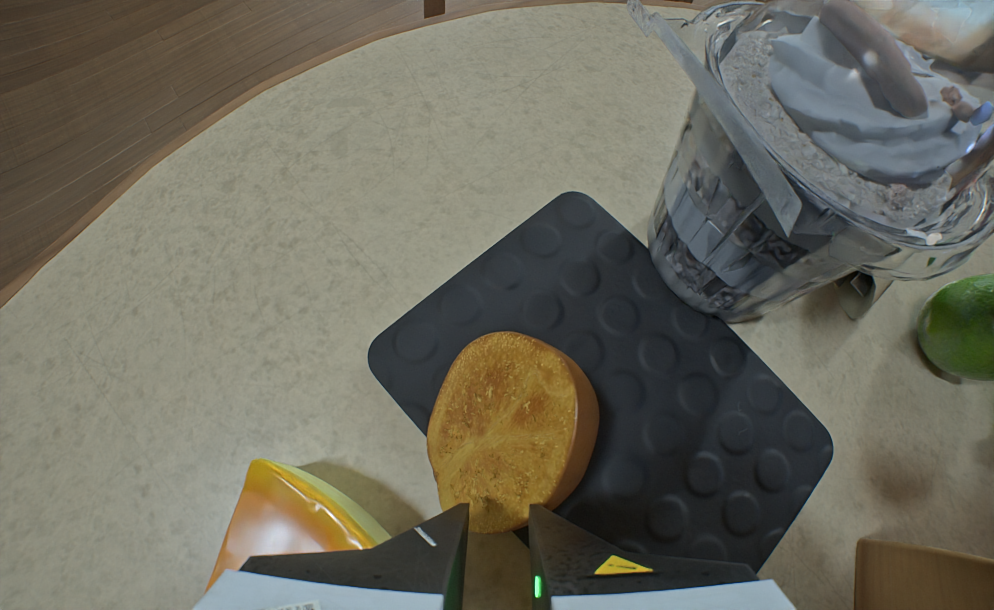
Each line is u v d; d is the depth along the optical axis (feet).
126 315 0.666
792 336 0.727
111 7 4.664
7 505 0.544
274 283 0.705
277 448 0.611
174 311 0.675
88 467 0.571
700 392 0.666
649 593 0.220
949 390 0.705
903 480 0.637
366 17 4.666
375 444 0.624
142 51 4.371
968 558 0.459
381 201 0.774
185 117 3.998
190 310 0.678
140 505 0.559
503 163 0.820
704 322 0.711
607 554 0.285
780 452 0.635
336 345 0.674
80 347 0.639
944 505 0.625
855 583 0.571
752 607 0.201
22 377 0.612
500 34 0.966
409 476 0.611
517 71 0.919
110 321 0.660
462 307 0.695
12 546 0.526
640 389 0.663
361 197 0.775
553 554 0.289
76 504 0.551
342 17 4.653
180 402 0.622
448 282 0.709
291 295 0.700
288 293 0.701
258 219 0.748
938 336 0.659
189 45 4.423
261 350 0.663
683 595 0.216
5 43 4.307
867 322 0.748
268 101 0.855
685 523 0.591
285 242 0.734
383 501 0.595
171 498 0.568
